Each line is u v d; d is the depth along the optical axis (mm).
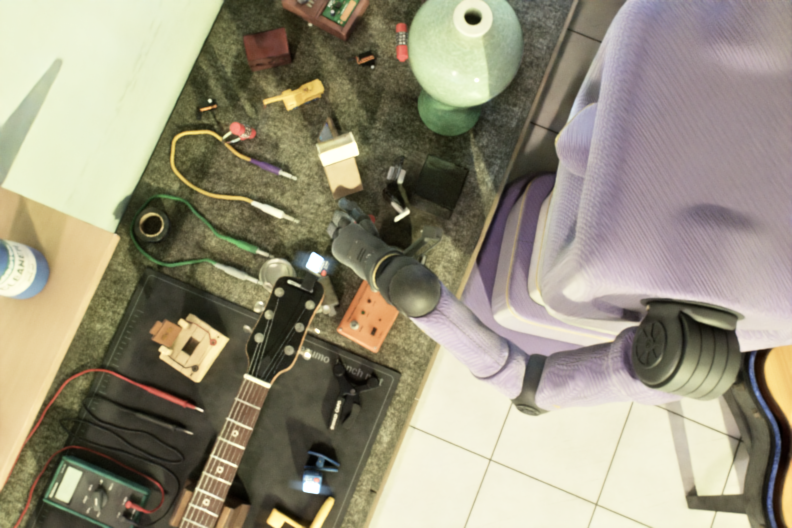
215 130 1456
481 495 2146
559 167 1380
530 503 2146
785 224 946
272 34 1432
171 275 1414
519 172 2283
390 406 1389
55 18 982
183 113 1459
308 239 1429
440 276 1425
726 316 954
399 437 1385
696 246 941
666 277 948
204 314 1402
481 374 1204
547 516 2142
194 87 1467
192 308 1403
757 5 986
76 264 912
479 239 1441
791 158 958
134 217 1422
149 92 1336
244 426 1259
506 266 1882
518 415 2180
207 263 1419
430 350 1405
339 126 1462
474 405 2182
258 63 1443
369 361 1396
